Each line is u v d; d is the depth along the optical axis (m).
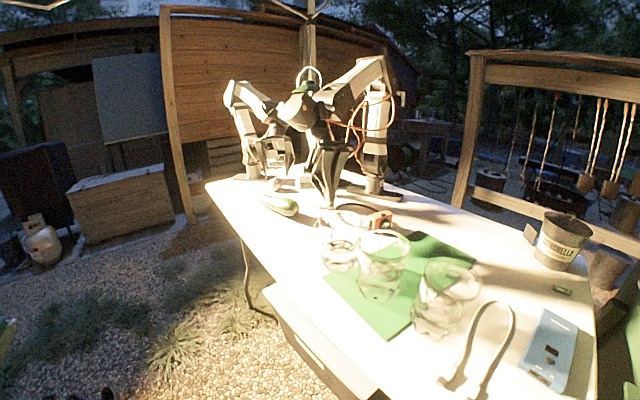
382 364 0.239
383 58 0.533
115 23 2.171
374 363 0.242
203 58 1.697
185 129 1.827
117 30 4.349
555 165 2.934
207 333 0.991
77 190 1.394
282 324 0.888
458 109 29.846
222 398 0.696
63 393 0.502
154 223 1.943
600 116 16.428
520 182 3.344
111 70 1.671
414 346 0.259
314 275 0.405
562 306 0.263
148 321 0.995
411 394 0.198
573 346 0.182
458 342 0.253
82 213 1.463
